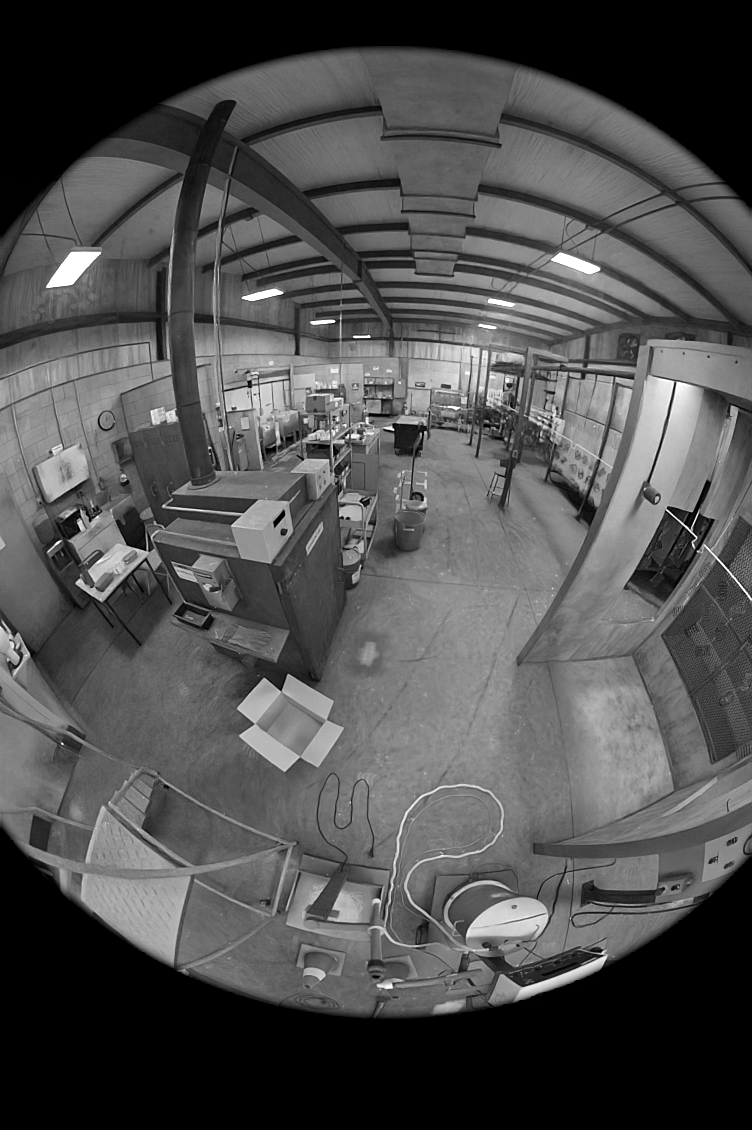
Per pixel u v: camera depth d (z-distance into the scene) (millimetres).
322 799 1168
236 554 1281
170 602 2408
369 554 3412
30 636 1136
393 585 2968
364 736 1601
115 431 2574
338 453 3778
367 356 10972
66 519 1762
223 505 1435
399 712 1777
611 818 739
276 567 1246
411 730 1651
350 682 1984
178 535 1326
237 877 530
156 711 1408
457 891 532
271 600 1401
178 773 1054
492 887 485
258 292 2742
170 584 2679
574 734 1448
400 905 523
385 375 11244
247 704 1460
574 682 1857
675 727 1038
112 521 2444
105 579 1566
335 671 2061
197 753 1243
